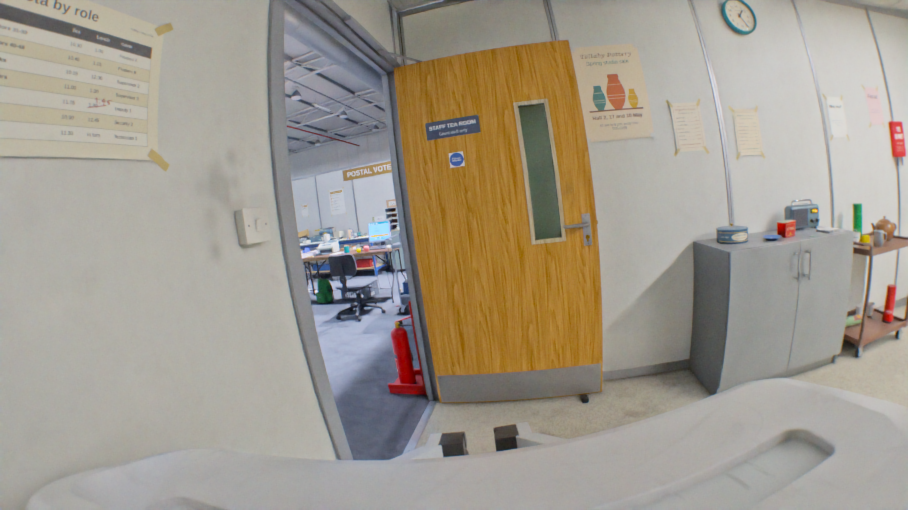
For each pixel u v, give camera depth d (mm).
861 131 1292
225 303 633
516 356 1848
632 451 61
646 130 1710
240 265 694
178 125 532
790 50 1388
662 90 1662
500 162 1750
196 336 541
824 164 1426
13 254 212
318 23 1158
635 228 1793
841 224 1426
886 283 1318
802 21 1316
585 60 1735
